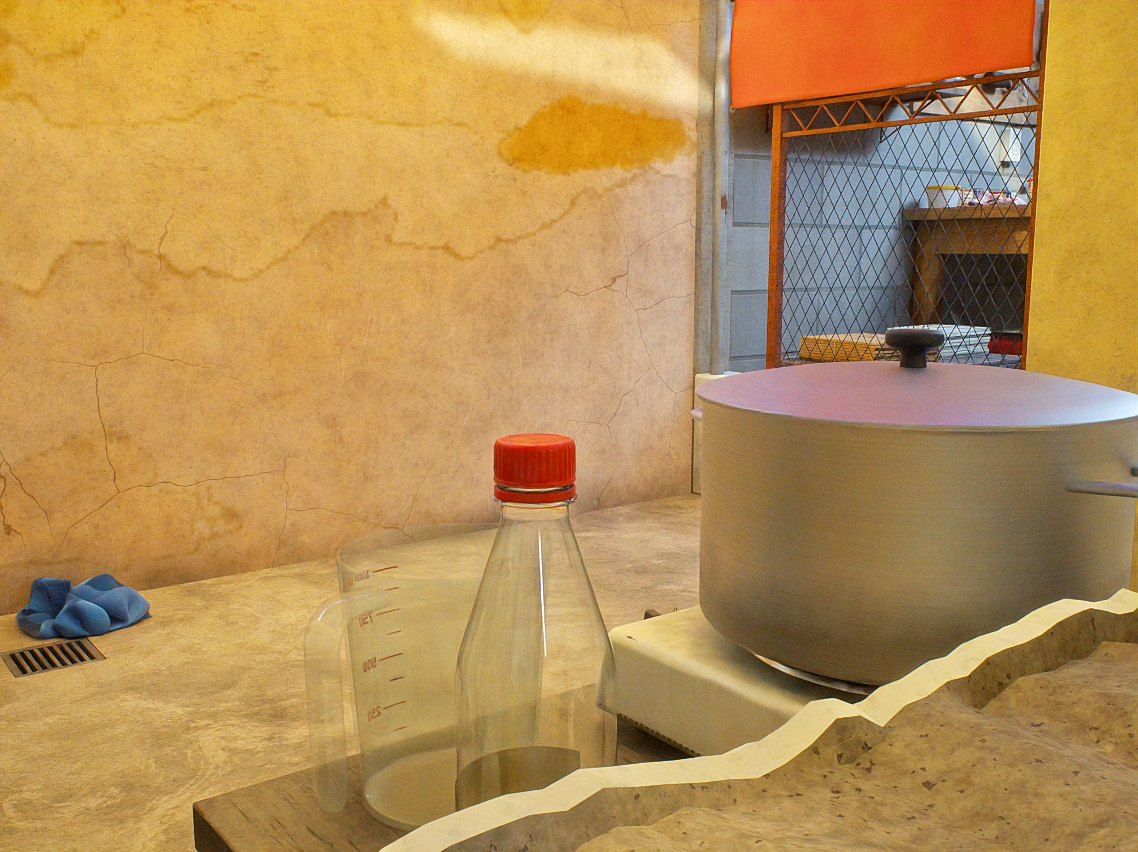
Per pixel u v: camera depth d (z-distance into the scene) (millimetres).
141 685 1863
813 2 2804
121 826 1407
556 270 2931
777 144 2978
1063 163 2317
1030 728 380
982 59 2452
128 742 1647
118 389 2298
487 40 2718
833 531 576
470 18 2682
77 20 2164
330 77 2488
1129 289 2233
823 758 349
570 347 2991
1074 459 558
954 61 2510
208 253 2374
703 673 645
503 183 2798
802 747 350
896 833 313
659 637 696
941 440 549
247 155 2398
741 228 3321
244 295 2433
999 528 554
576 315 2990
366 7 2519
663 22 3042
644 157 3062
